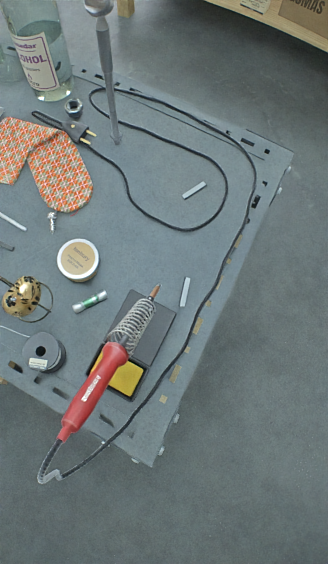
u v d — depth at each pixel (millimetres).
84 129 612
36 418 1240
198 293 558
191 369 524
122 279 559
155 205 596
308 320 1370
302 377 1311
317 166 1560
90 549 1122
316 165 1561
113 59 1688
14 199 590
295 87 1683
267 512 1177
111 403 509
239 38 1766
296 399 1289
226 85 1664
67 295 549
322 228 1478
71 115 626
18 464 1194
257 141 635
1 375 512
